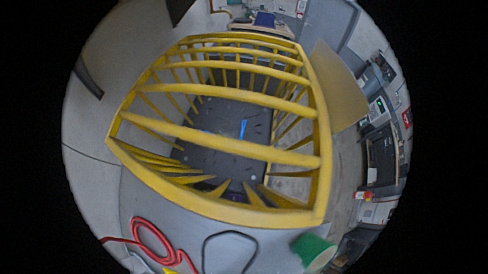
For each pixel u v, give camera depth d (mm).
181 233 148
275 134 539
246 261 118
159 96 349
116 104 163
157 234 129
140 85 165
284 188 963
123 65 139
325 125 118
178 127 121
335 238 508
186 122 570
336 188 884
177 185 97
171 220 160
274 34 679
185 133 117
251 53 198
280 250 128
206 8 321
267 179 428
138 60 185
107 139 111
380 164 547
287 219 78
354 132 1193
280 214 81
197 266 100
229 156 493
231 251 134
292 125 285
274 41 248
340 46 886
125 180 184
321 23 742
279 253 123
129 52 136
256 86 600
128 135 232
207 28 454
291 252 115
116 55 96
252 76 425
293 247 119
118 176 179
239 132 538
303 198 898
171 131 120
